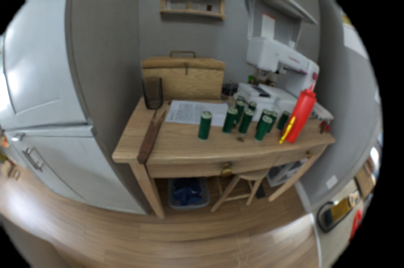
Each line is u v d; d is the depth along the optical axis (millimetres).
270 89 424
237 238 586
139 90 626
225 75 663
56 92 170
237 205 793
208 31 502
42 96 165
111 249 486
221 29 491
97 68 234
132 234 610
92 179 390
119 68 358
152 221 706
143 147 260
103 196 505
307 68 283
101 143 278
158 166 316
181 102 453
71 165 335
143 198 638
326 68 414
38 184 671
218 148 273
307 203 600
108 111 314
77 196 552
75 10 91
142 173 328
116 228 623
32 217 351
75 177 393
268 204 755
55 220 488
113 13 223
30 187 586
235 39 522
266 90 400
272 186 874
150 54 574
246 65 617
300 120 238
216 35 515
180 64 386
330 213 351
